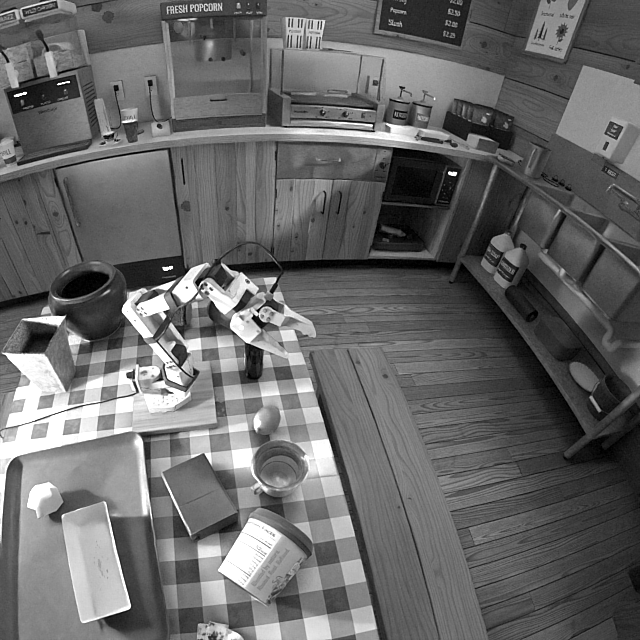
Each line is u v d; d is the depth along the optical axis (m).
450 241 2.086
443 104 1.739
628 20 0.715
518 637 1.070
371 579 0.844
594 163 1.178
